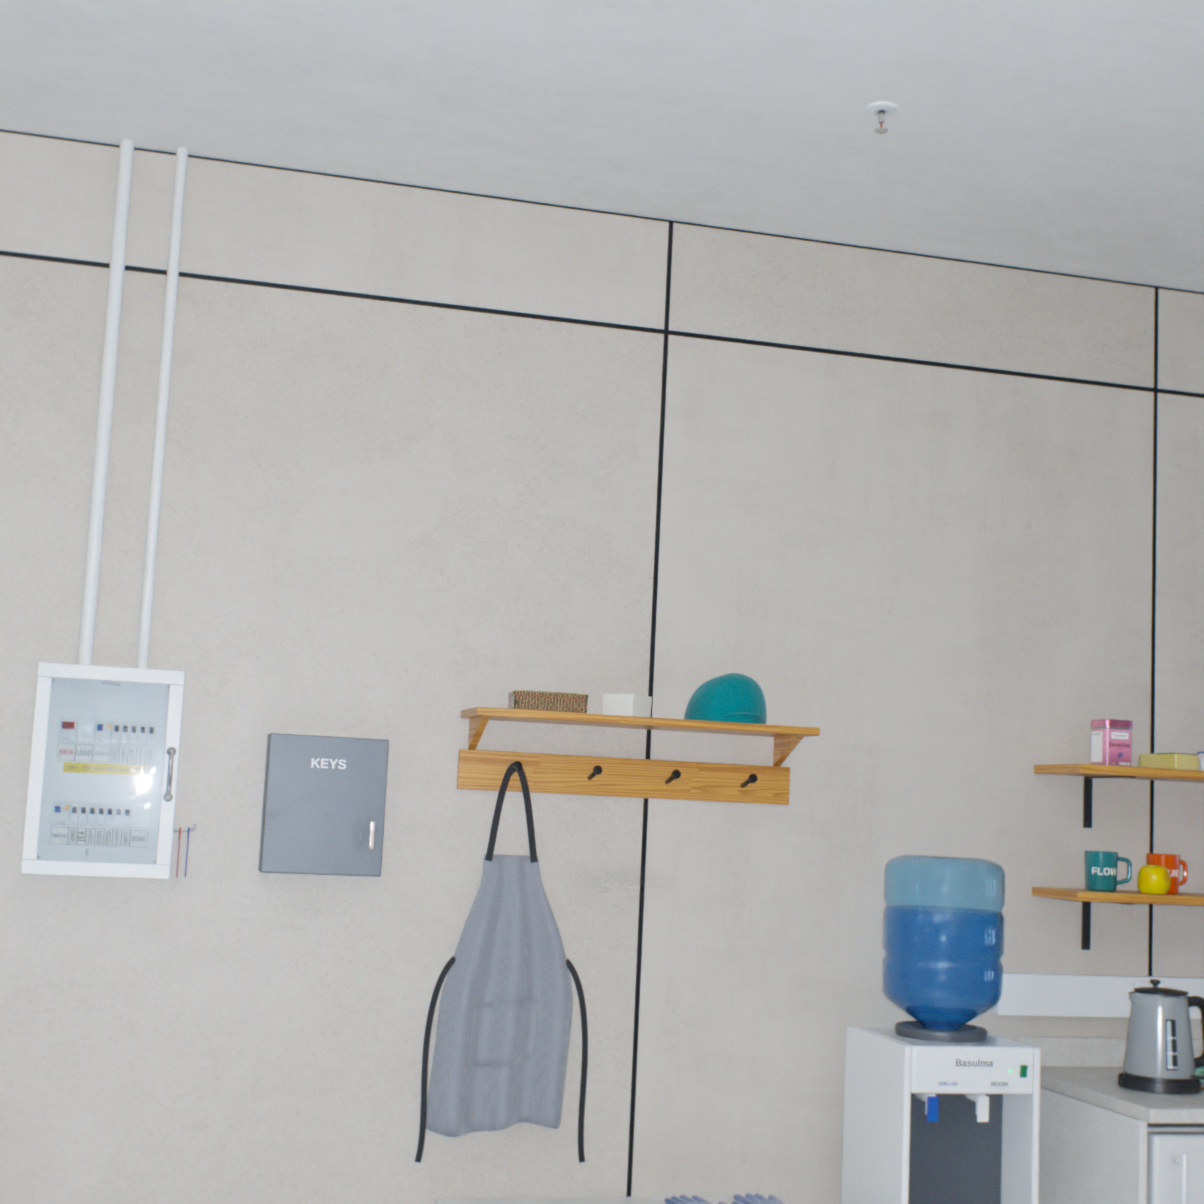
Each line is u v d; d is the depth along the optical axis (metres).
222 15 3.241
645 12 3.148
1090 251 4.325
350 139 3.820
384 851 3.907
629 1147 3.982
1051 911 4.310
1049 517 4.420
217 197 3.962
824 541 4.256
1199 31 3.120
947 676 4.303
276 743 3.785
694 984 4.058
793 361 4.284
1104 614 4.432
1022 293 4.466
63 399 3.829
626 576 4.118
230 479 3.904
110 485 3.836
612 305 4.178
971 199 4.006
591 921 4.011
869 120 3.584
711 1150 4.028
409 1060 3.874
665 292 4.217
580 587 4.086
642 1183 3.979
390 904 3.898
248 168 3.987
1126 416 4.507
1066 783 4.356
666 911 4.059
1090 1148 3.861
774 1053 4.091
